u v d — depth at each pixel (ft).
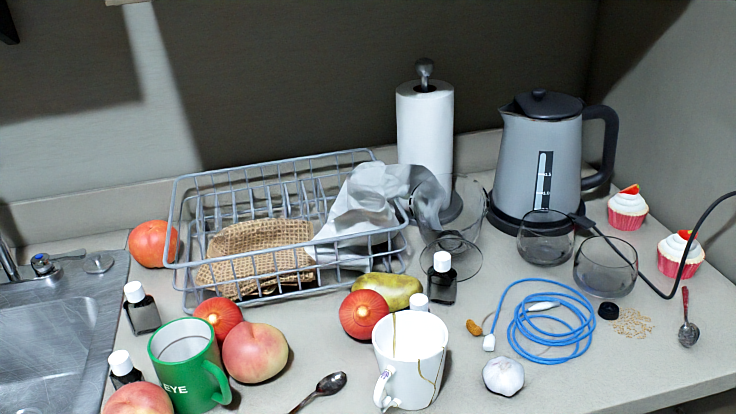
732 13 2.553
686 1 2.819
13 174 3.257
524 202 3.149
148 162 3.411
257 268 2.893
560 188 3.084
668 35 2.990
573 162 3.056
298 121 3.497
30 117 3.119
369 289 2.586
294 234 3.031
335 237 2.681
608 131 3.149
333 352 2.564
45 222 3.399
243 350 2.298
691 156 2.977
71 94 3.110
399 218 3.437
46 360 3.110
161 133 3.339
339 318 2.564
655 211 3.347
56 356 3.115
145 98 3.215
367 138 3.662
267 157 3.571
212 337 2.242
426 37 3.409
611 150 3.200
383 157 3.702
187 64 3.174
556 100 3.041
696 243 2.784
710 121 2.804
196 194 3.535
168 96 3.240
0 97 3.029
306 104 3.453
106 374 2.502
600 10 3.541
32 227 3.396
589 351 2.476
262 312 2.820
